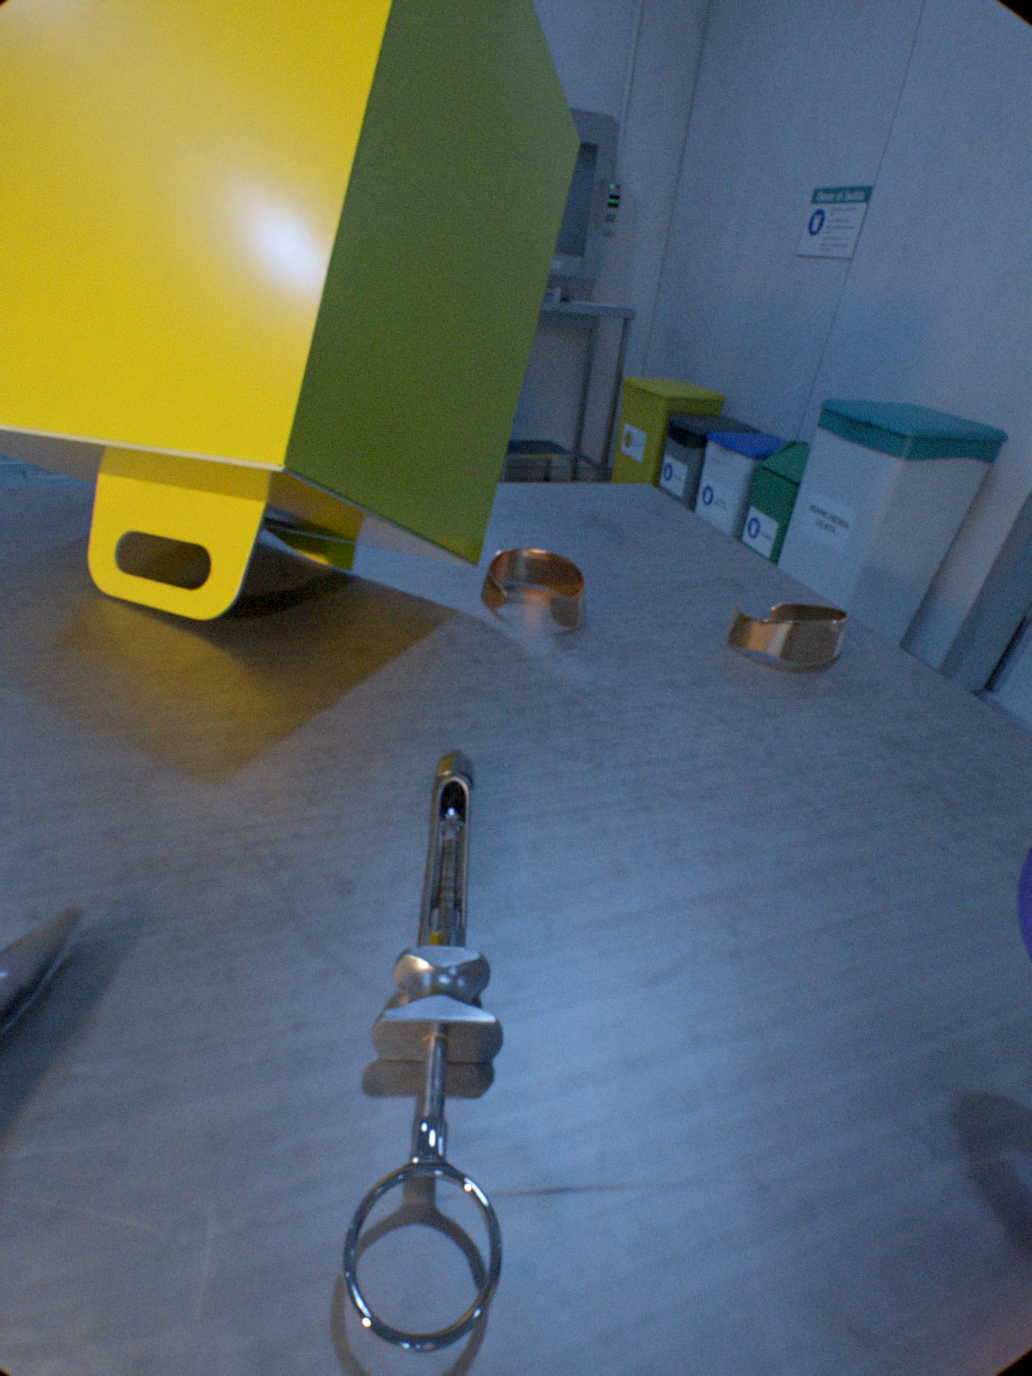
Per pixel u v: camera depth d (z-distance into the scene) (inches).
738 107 108.71
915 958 7.55
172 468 10.07
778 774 10.20
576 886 8.02
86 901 7.19
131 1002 6.30
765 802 9.62
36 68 10.20
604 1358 4.49
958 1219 5.37
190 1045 6.03
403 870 7.98
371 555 15.75
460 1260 4.90
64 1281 4.54
